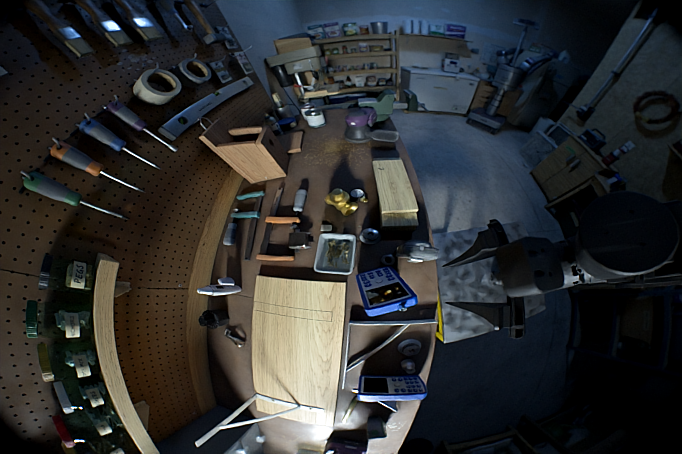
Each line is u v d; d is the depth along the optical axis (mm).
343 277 380
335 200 407
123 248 196
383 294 258
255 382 233
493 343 655
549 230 943
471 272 388
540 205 1080
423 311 304
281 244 451
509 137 1608
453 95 1616
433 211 1316
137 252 227
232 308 377
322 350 279
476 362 603
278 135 724
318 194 512
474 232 442
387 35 908
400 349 260
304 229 462
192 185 387
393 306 224
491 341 671
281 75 720
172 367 168
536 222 1024
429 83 1512
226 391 217
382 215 401
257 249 457
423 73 1358
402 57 1431
